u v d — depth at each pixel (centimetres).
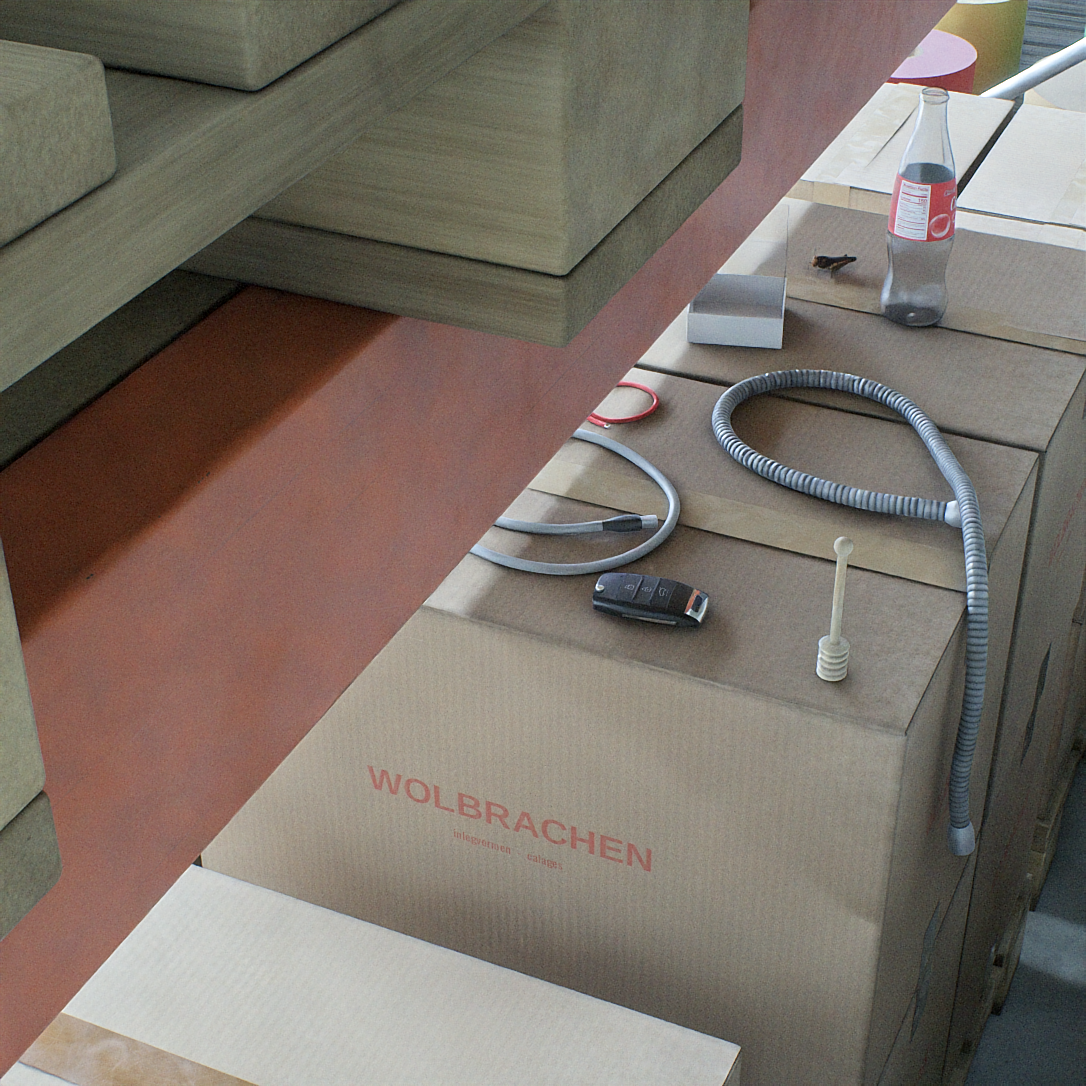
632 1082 131.3
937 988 176.2
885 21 98.5
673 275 77.6
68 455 49.4
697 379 169.3
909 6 102.3
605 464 156.3
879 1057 152.0
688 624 137.0
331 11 38.2
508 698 141.8
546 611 139.5
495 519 66.5
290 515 53.0
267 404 51.5
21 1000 46.4
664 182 58.4
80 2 37.0
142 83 37.1
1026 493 154.9
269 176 37.4
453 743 146.6
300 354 53.9
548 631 137.6
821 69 90.0
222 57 36.3
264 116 36.8
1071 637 224.9
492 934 156.0
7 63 31.6
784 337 174.4
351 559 57.1
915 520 149.4
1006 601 158.6
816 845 136.6
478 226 52.9
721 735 135.1
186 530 48.3
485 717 143.8
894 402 162.4
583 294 54.1
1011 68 353.9
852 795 132.9
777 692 131.7
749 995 147.2
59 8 37.3
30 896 35.5
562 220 51.8
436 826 152.1
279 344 54.4
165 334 54.9
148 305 56.4
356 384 54.8
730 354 171.7
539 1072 132.0
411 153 52.6
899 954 149.1
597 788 142.7
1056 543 179.1
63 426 50.7
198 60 36.5
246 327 55.2
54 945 47.2
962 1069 210.3
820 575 143.3
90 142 32.2
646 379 168.0
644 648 135.8
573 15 49.1
